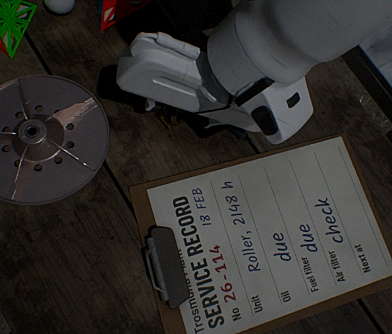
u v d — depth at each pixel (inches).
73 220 18.12
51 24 20.77
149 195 18.75
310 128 21.21
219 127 20.47
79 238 17.94
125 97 20.20
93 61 20.52
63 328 16.81
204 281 17.99
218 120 17.80
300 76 12.51
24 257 17.38
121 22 21.40
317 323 18.37
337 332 18.39
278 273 18.57
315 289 18.60
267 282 18.38
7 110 18.33
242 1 11.82
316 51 10.65
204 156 19.91
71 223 18.07
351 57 23.84
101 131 18.69
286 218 19.39
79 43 20.69
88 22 21.12
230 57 12.28
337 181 20.34
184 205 18.85
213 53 12.90
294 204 19.65
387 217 20.38
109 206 18.53
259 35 11.25
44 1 19.95
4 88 18.61
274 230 19.13
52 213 18.08
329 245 19.31
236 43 11.87
